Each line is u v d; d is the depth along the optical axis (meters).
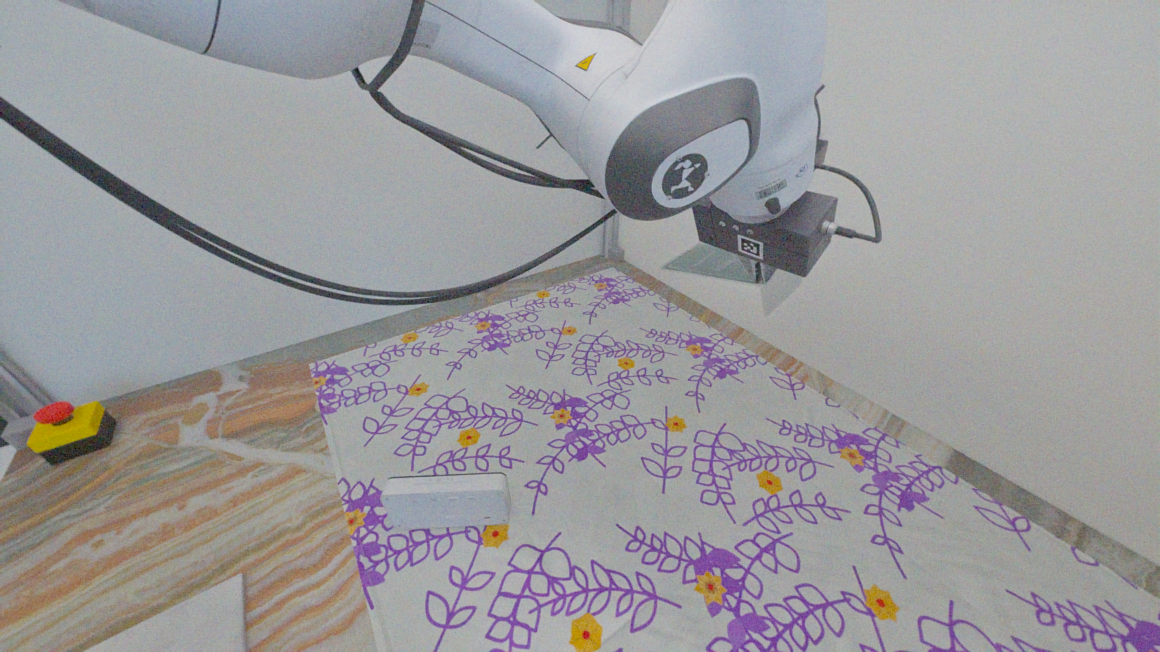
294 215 0.808
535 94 0.317
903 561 0.552
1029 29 0.494
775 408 0.780
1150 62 0.435
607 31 0.311
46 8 0.543
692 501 0.619
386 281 0.975
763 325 0.948
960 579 0.534
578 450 0.693
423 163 0.899
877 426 0.747
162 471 0.650
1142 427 0.524
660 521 0.593
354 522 0.585
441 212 0.972
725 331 0.987
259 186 0.756
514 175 0.307
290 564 0.538
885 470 0.669
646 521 0.592
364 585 0.518
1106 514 0.578
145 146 0.652
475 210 1.019
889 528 0.589
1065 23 0.471
